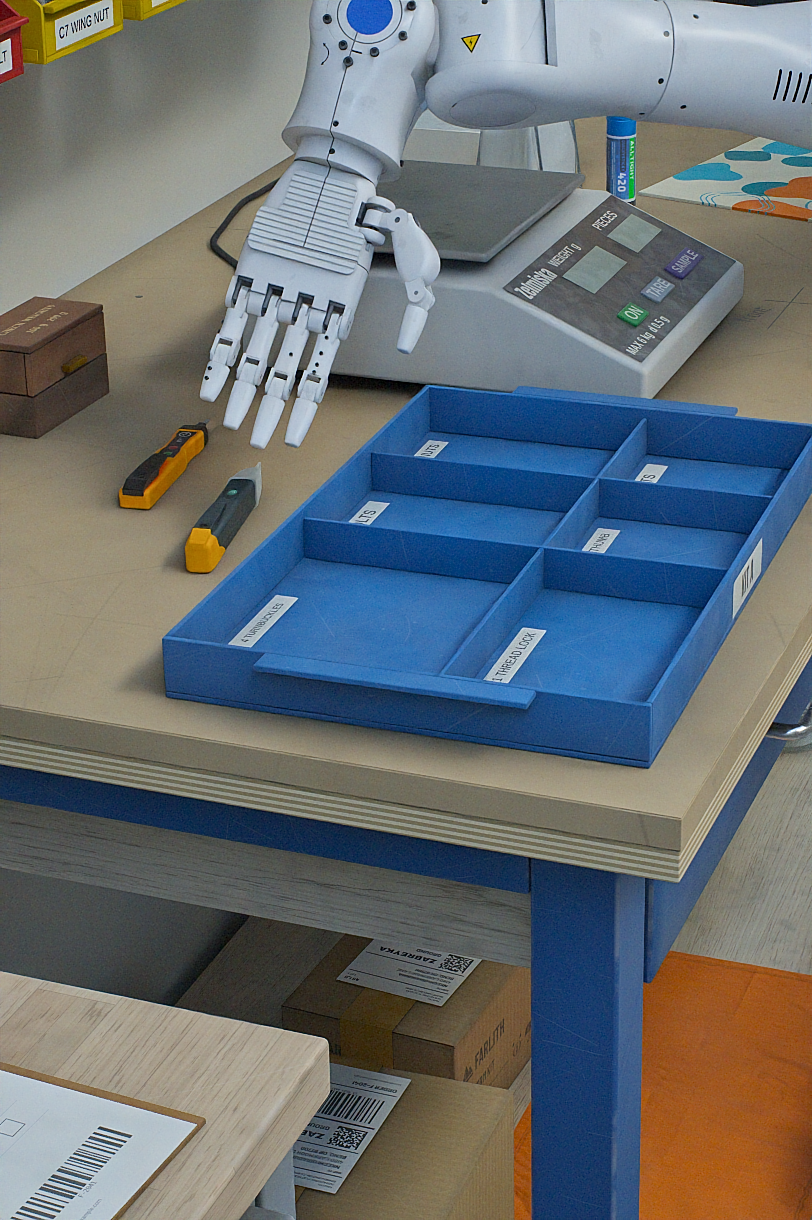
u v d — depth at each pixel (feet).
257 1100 3.622
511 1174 6.589
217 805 4.714
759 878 8.509
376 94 5.242
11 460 5.709
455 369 5.927
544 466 5.571
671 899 4.832
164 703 4.607
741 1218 6.904
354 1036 7.125
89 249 6.945
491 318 5.843
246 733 4.494
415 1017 7.125
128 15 5.571
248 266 5.300
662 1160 7.141
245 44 7.674
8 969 7.064
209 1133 3.555
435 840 4.389
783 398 5.961
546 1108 4.710
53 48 5.232
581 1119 4.690
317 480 5.562
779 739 5.546
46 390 5.830
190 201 7.473
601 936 4.517
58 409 5.889
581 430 5.651
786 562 5.111
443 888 4.853
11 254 6.564
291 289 5.286
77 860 5.155
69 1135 3.536
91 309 5.969
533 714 4.378
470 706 4.414
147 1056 3.726
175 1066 3.701
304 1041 3.752
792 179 7.627
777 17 5.534
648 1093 7.419
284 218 5.298
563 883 4.502
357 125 5.241
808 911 8.315
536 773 4.339
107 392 6.085
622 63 5.369
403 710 4.464
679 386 6.050
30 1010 3.841
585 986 4.571
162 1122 3.559
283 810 4.482
